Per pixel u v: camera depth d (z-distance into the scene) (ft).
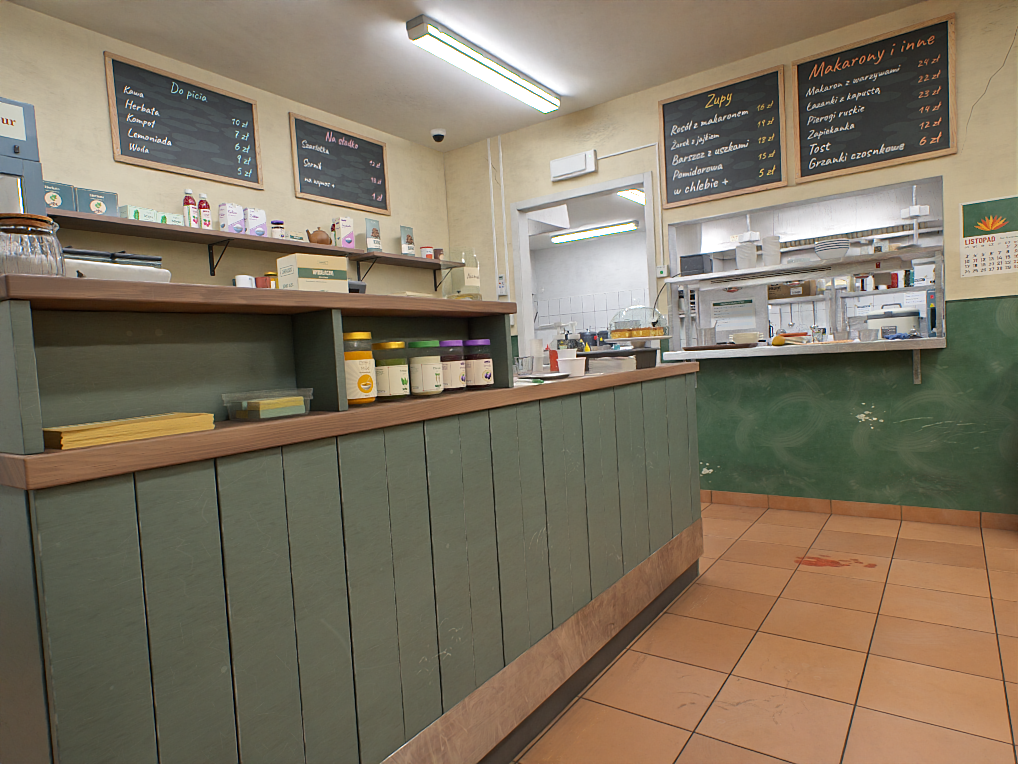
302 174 12.490
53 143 9.070
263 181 11.821
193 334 3.301
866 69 10.617
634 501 6.949
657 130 12.803
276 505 3.267
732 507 12.314
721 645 6.782
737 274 11.776
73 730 2.506
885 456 10.916
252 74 11.199
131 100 9.906
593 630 6.074
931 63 10.106
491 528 4.791
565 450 5.731
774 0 9.802
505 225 15.110
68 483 2.469
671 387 7.919
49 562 2.449
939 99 10.080
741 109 11.805
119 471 2.610
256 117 11.652
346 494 3.645
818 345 10.824
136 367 3.068
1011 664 6.088
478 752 4.587
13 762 2.757
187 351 3.273
